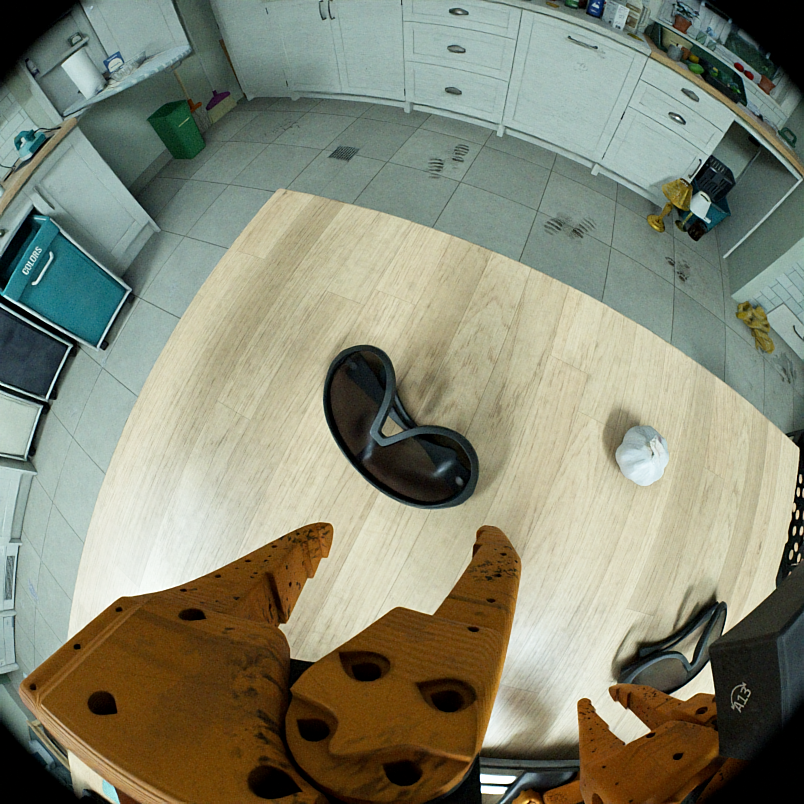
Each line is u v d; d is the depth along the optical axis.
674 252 1.360
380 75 1.434
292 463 0.273
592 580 0.237
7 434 0.981
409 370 0.289
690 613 0.215
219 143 1.710
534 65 1.041
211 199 1.544
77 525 1.117
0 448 0.940
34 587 1.012
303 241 0.329
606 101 1.029
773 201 0.814
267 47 1.330
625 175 1.362
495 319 0.298
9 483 0.984
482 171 1.498
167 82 1.258
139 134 1.366
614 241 1.371
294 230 0.334
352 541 0.256
